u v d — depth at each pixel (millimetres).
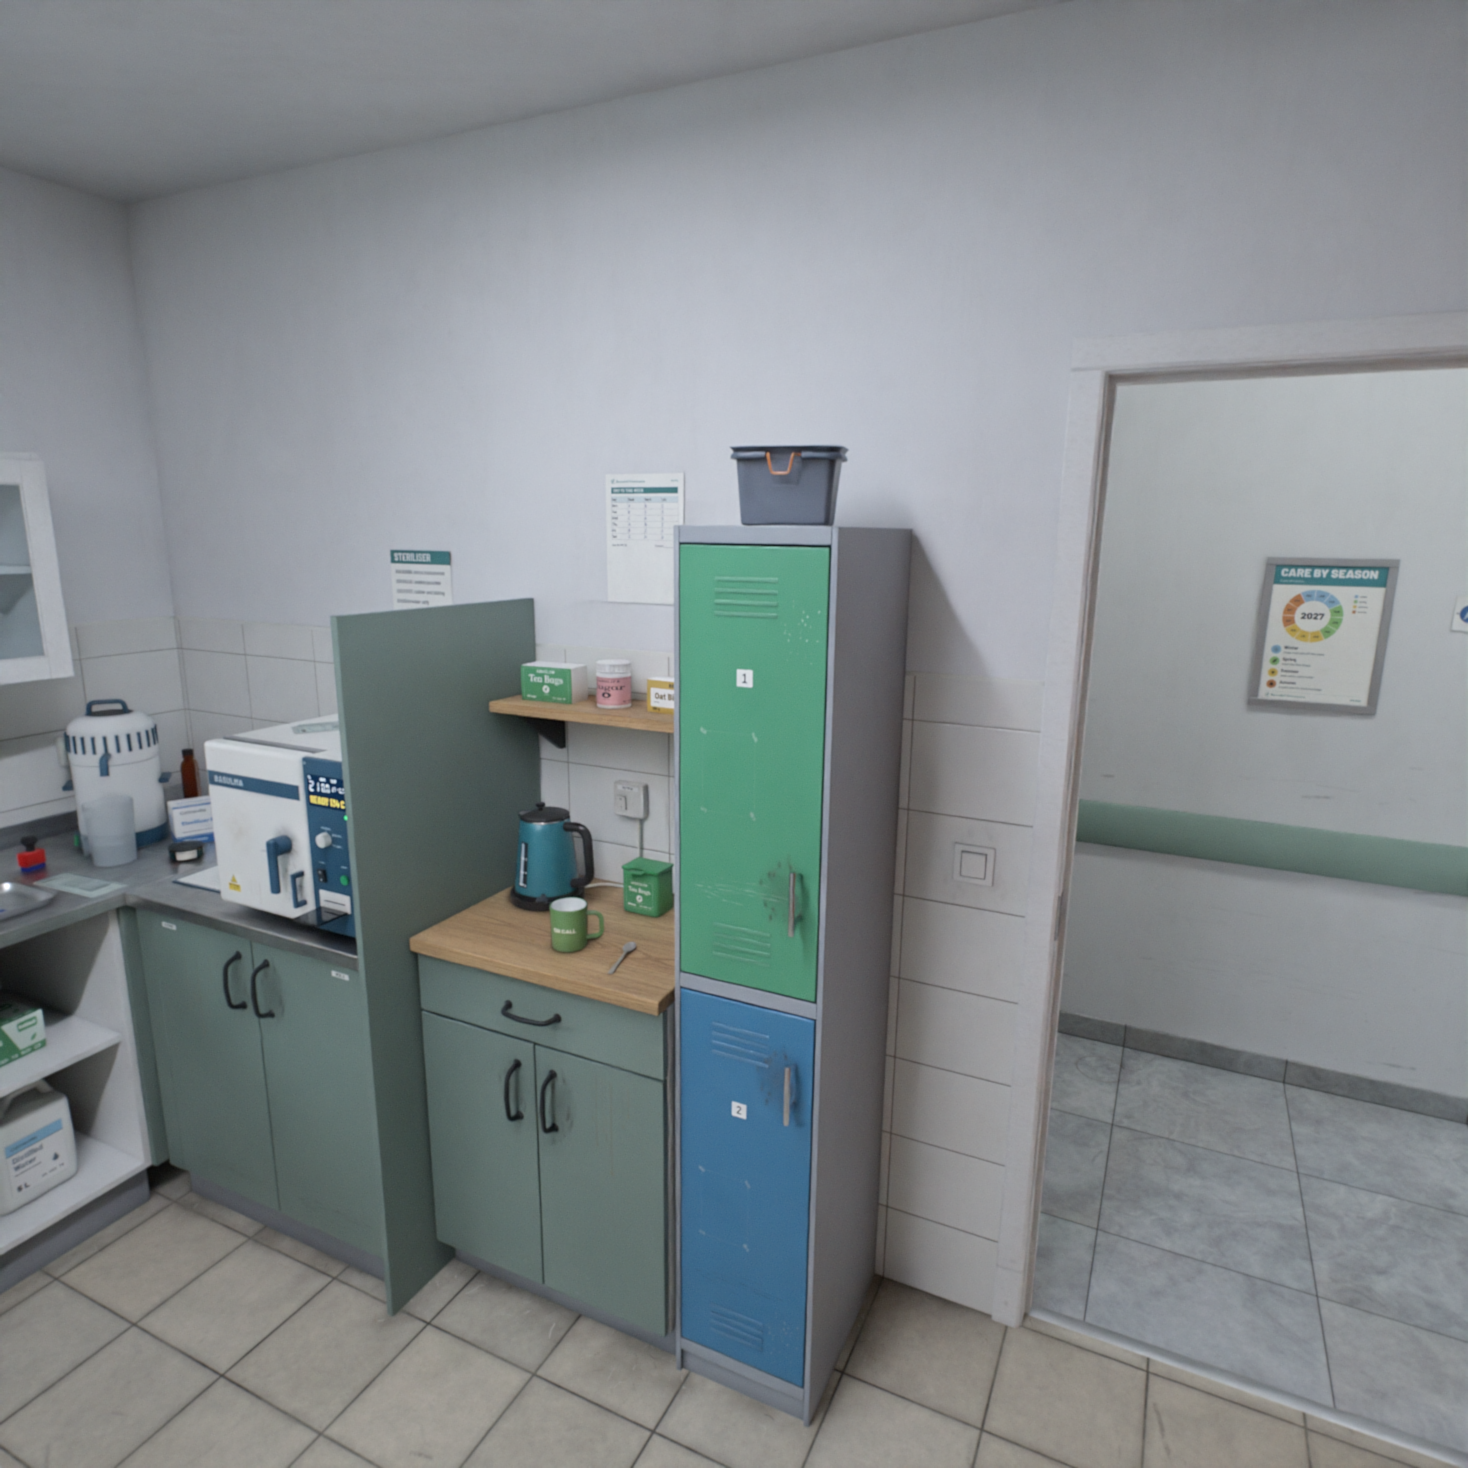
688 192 1997
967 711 1950
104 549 2789
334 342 2498
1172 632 3041
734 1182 1876
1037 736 1898
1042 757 1890
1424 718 2790
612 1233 2010
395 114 2115
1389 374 2671
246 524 2776
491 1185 2147
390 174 2318
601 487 2228
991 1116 2101
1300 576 2852
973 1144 2134
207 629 2942
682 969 1831
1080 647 1829
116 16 1719
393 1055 2087
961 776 1982
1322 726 2908
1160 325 1668
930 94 1758
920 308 1839
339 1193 2204
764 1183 1844
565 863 2248
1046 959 1966
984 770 1958
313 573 2695
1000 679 1906
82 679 2771
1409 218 1492
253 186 2516
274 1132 2271
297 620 2760
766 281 1961
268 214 2512
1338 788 2921
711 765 1714
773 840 1688
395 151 2299
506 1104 2011
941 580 1922
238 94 2026
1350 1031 3037
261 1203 2353
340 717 1870
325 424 2567
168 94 2029
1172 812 3130
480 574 2434
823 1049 1743
